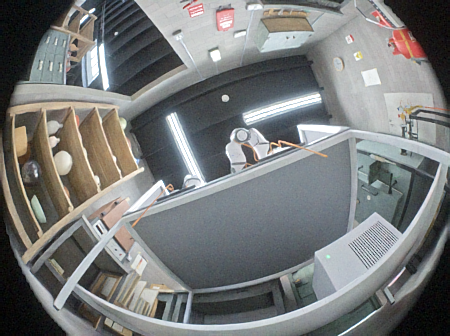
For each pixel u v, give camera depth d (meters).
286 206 0.782
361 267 0.221
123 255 0.894
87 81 2.244
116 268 0.791
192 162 2.326
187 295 1.132
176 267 0.969
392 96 0.702
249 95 2.327
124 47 2.010
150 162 2.689
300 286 1.297
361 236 0.310
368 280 0.114
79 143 0.784
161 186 1.500
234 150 0.980
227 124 2.490
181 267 0.966
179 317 0.863
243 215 0.796
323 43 1.354
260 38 1.114
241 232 0.835
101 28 1.461
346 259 0.281
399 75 0.437
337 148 0.676
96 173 1.249
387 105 0.851
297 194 0.760
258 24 0.942
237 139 0.921
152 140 2.554
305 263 0.956
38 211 0.270
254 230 0.832
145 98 1.845
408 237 0.095
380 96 0.920
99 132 1.105
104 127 1.423
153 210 0.749
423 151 0.144
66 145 0.778
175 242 0.870
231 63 1.898
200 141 2.579
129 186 1.979
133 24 1.707
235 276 0.999
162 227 0.830
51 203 0.581
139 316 0.160
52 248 0.269
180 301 1.055
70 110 0.655
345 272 0.245
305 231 0.852
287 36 0.983
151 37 2.037
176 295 1.195
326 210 0.804
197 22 0.732
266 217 0.803
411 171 0.426
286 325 0.141
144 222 0.823
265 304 1.063
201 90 2.161
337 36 0.986
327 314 0.164
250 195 0.757
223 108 2.401
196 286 1.071
